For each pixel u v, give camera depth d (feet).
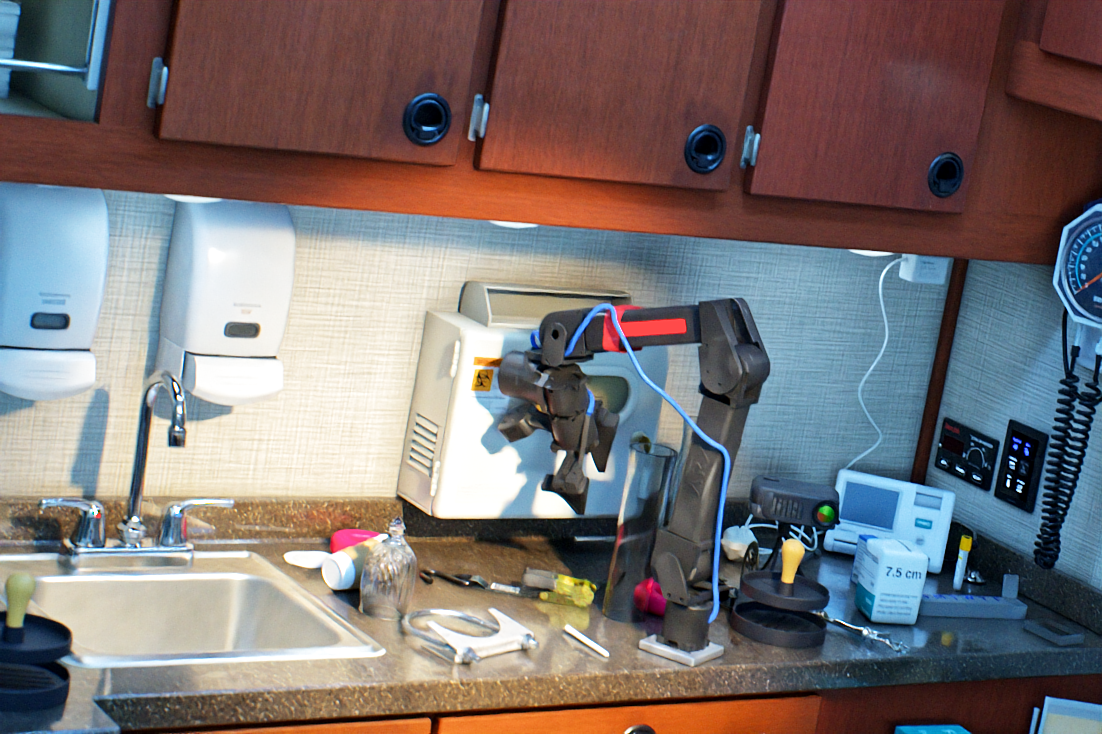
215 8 9.438
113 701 9.105
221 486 11.136
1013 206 12.163
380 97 9.932
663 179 10.826
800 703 11.136
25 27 9.972
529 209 10.539
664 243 12.258
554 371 11.053
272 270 10.687
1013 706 12.045
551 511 11.734
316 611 10.431
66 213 10.154
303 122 9.759
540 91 10.361
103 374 10.685
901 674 11.415
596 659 10.548
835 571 12.595
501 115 10.277
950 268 13.400
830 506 11.877
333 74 9.788
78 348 10.429
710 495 10.673
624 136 10.657
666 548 10.744
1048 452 12.153
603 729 10.513
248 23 9.530
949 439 13.399
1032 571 12.784
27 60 9.228
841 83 11.281
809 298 12.875
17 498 10.536
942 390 13.490
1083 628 12.449
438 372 11.430
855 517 12.887
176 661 9.551
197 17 9.404
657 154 10.778
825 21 11.149
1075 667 12.091
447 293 11.596
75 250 10.148
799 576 11.573
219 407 11.042
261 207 10.757
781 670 10.980
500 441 11.477
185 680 9.396
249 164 9.738
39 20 9.861
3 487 10.536
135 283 10.677
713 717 10.856
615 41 10.521
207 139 9.539
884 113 11.468
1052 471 12.122
